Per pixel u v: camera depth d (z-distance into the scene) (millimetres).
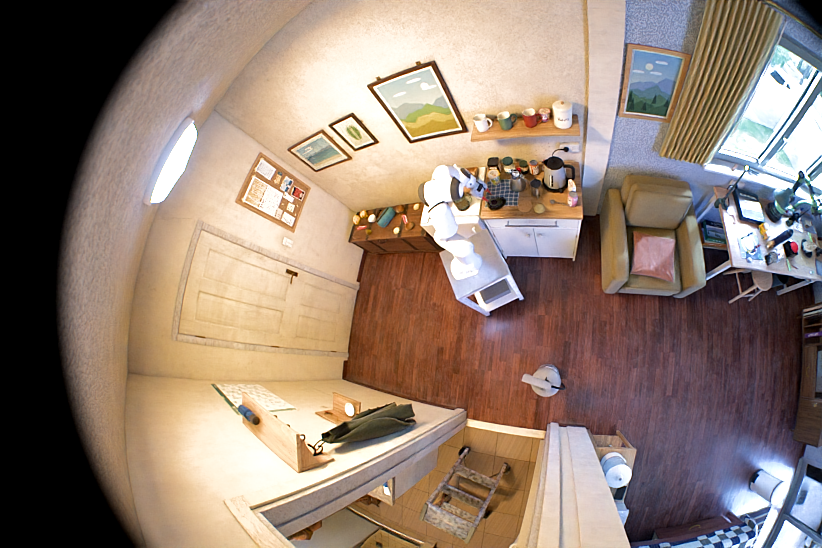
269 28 302
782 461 1130
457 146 1639
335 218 2463
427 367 2490
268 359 1733
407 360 2565
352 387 2408
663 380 1874
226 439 642
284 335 1927
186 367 940
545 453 1387
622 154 1442
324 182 2085
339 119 1295
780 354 1470
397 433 1447
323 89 1018
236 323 1430
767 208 1163
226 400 990
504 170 1744
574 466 1166
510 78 1031
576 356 2145
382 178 2067
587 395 2043
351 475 829
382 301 2807
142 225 322
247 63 588
